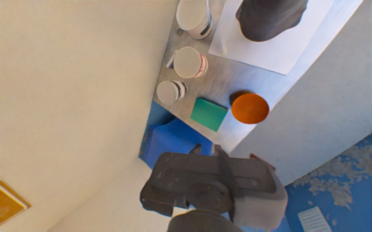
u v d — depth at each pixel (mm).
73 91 270
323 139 861
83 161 423
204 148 675
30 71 187
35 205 324
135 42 349
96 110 358
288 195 1023
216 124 424
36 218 349
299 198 915
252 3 202
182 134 730
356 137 744
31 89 200
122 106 456
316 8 228
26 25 157
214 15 350
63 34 201
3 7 130
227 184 125
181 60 339
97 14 230
